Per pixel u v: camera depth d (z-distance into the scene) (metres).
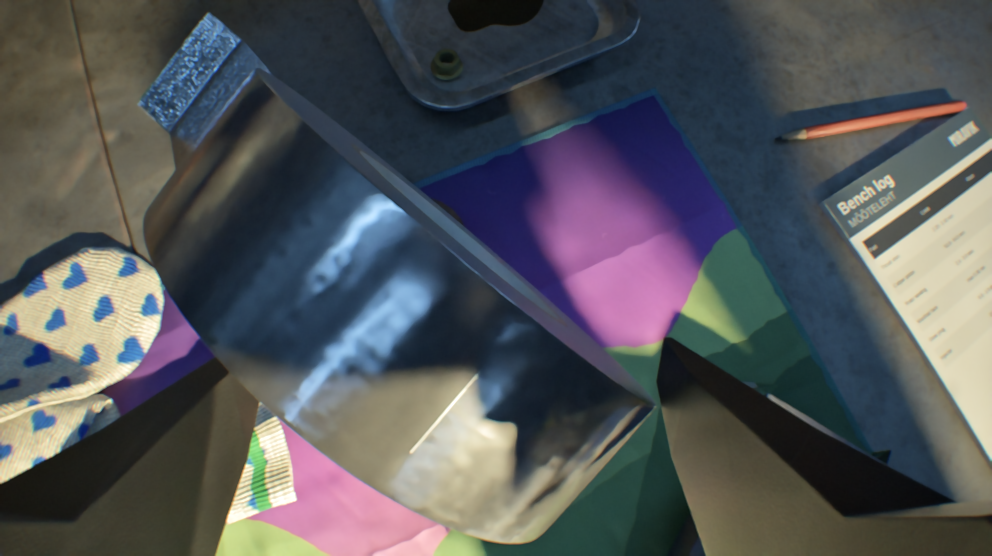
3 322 0.309
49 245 0.331
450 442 0.098
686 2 0.415
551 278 0.347
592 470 0.121
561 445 0.107
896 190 0.378
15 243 0.330
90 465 0.078
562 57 0.361
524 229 0.355
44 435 0.278
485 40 0.380
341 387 0.093
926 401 0.342
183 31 0.380
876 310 0.357
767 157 0.382
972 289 0.361
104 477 0.076
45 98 0.359
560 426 0.105
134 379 0.312
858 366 0.346
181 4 0.386
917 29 0.429
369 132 0.367
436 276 0.093
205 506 0.099
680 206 0.366
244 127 0.105
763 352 0.343
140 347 0.312
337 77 0.377
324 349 0.093
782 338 0.347
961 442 0.336
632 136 0.378
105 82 0.365
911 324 0.351
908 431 0.336
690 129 0.384
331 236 0.093
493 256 0.171
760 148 0.384
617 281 0.350
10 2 0.380
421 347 0.094
